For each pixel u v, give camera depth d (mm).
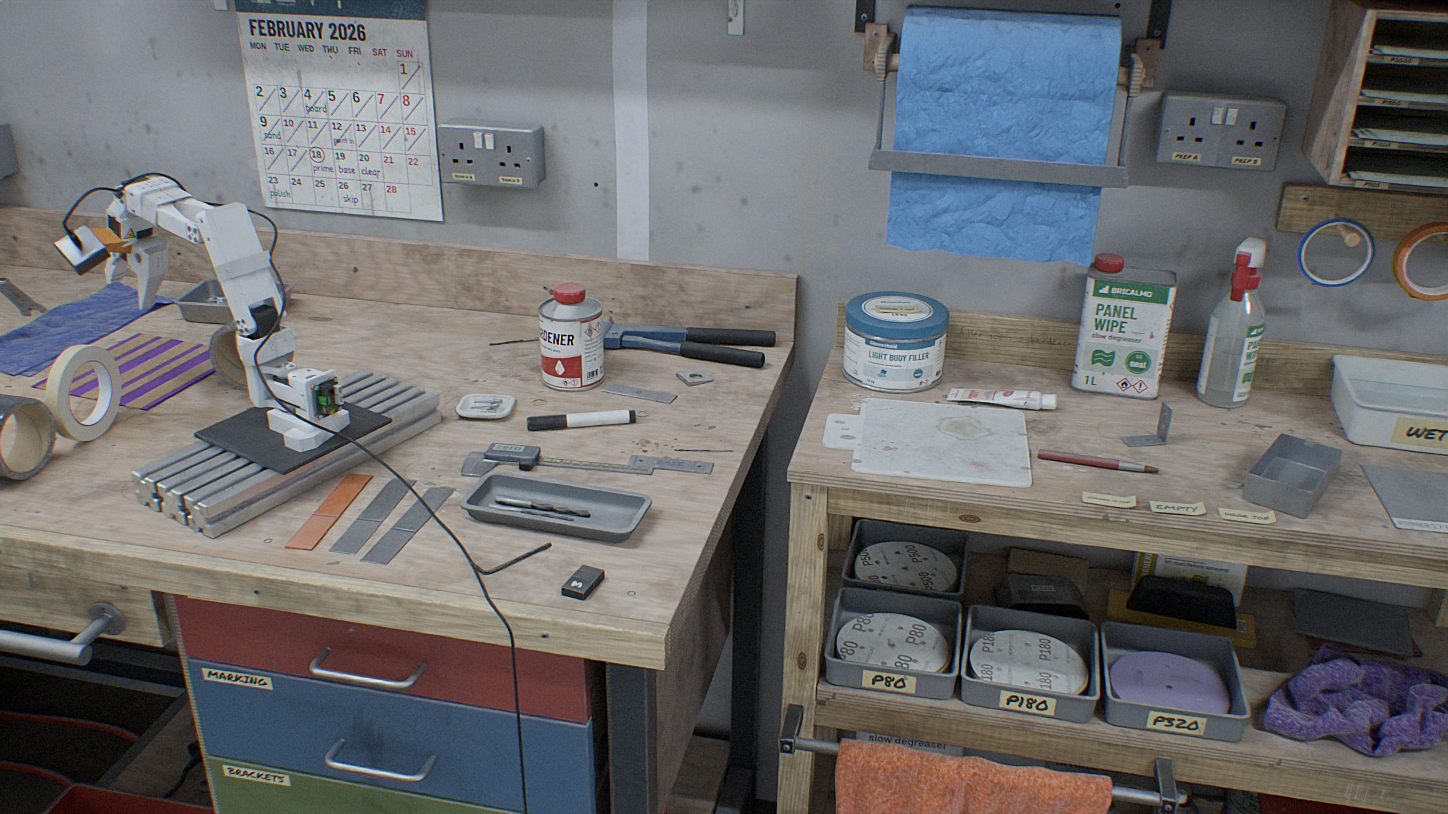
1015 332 1738
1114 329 1633
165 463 1378
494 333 1833
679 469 1462
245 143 1899
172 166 1944
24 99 1951
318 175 1889
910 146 1482
